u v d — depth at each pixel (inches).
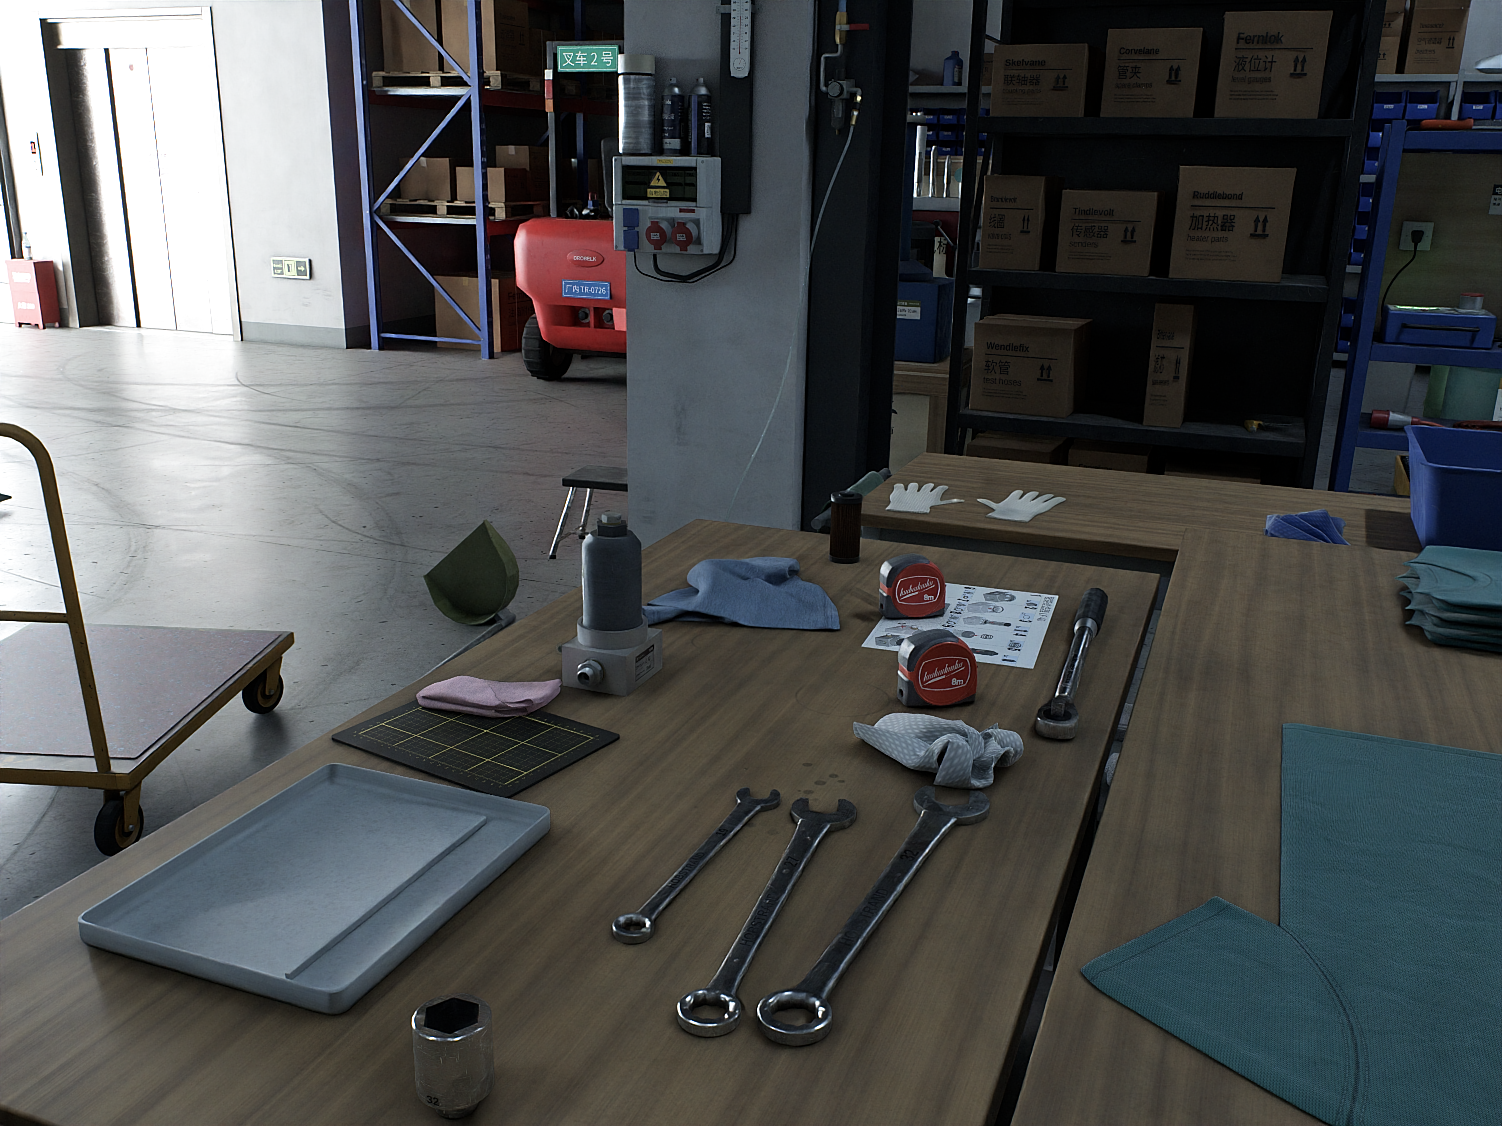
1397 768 51.94
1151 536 92.65
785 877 42.82
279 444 267.72
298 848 44.28
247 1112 32.25
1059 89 165.47
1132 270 167.64
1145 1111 32.92
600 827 46.43
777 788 49.61
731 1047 35.00
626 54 147.23
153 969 37.82
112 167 425.16
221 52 389.00
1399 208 167.24
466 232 453.30
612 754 52.18
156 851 44.22
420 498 227.48
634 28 150.51
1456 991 37.74
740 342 156.25
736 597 68.69
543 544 201.70
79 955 38.40
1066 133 163.87
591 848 45.00
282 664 152.00
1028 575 76.37
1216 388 184.14
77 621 102.08
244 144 394.85
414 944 38.65
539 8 460.11
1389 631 68.19
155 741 112.71
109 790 109.37
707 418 160.48
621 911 41.25
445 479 241.33
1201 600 72.53
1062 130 163.89
